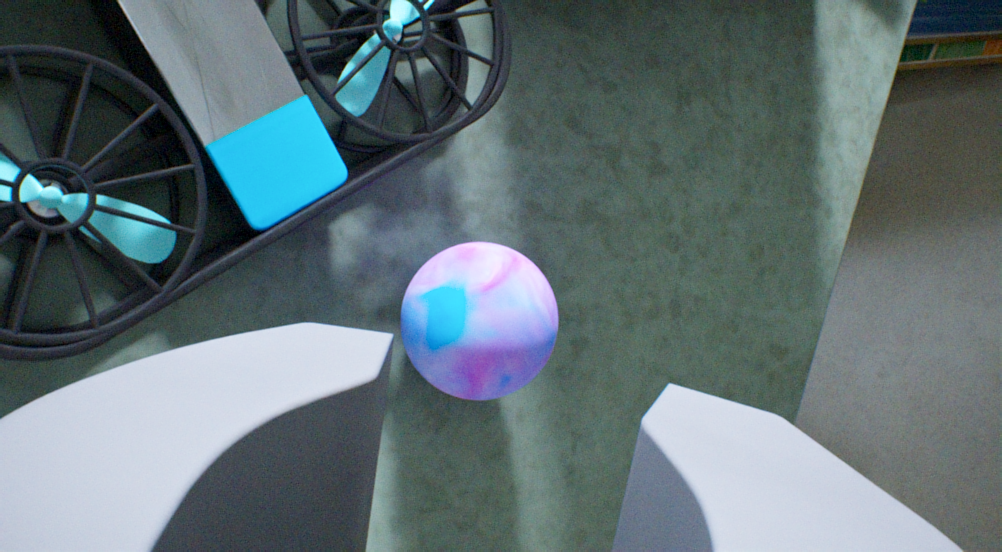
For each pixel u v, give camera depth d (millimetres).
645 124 261
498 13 207
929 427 1085
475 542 228
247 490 75
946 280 1149
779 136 294
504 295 192
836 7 310
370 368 96
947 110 1259
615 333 254
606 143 253
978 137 1203
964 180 1191
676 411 101
